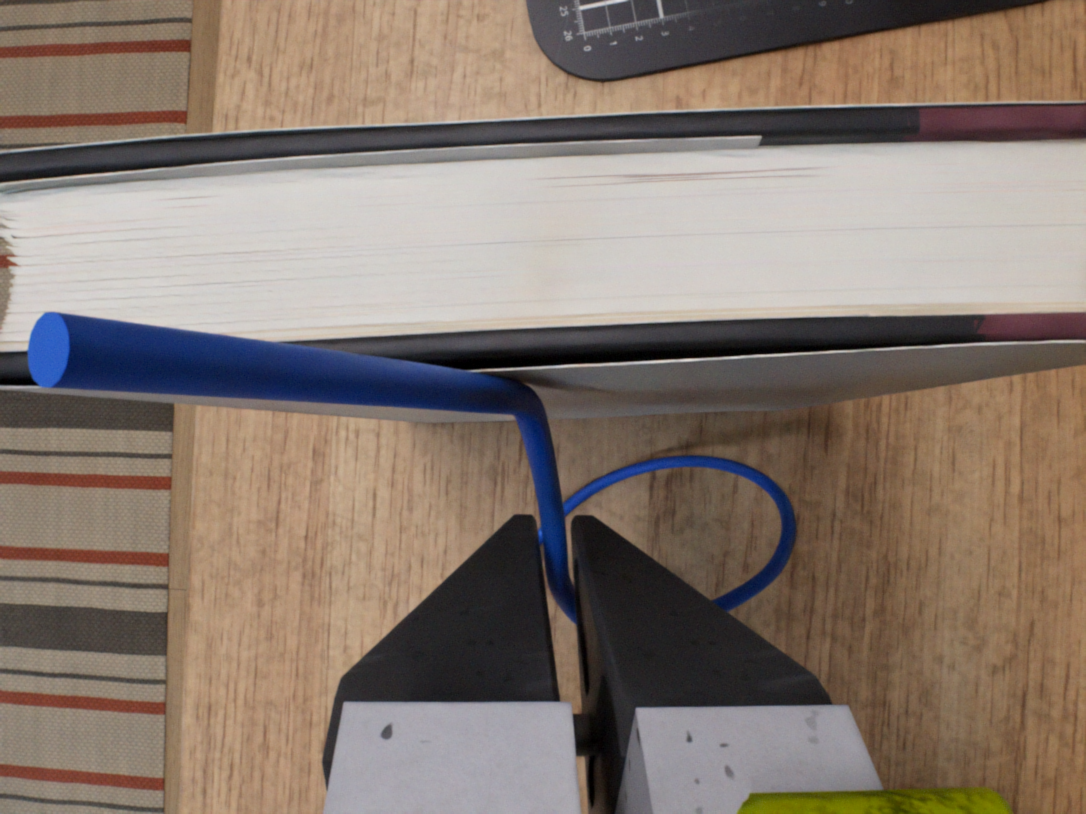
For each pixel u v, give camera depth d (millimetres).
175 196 89
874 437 290
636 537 296
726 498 294
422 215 87
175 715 1251
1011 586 285
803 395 182
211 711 306
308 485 306
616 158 85
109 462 1268
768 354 89
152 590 1255
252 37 314
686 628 107
